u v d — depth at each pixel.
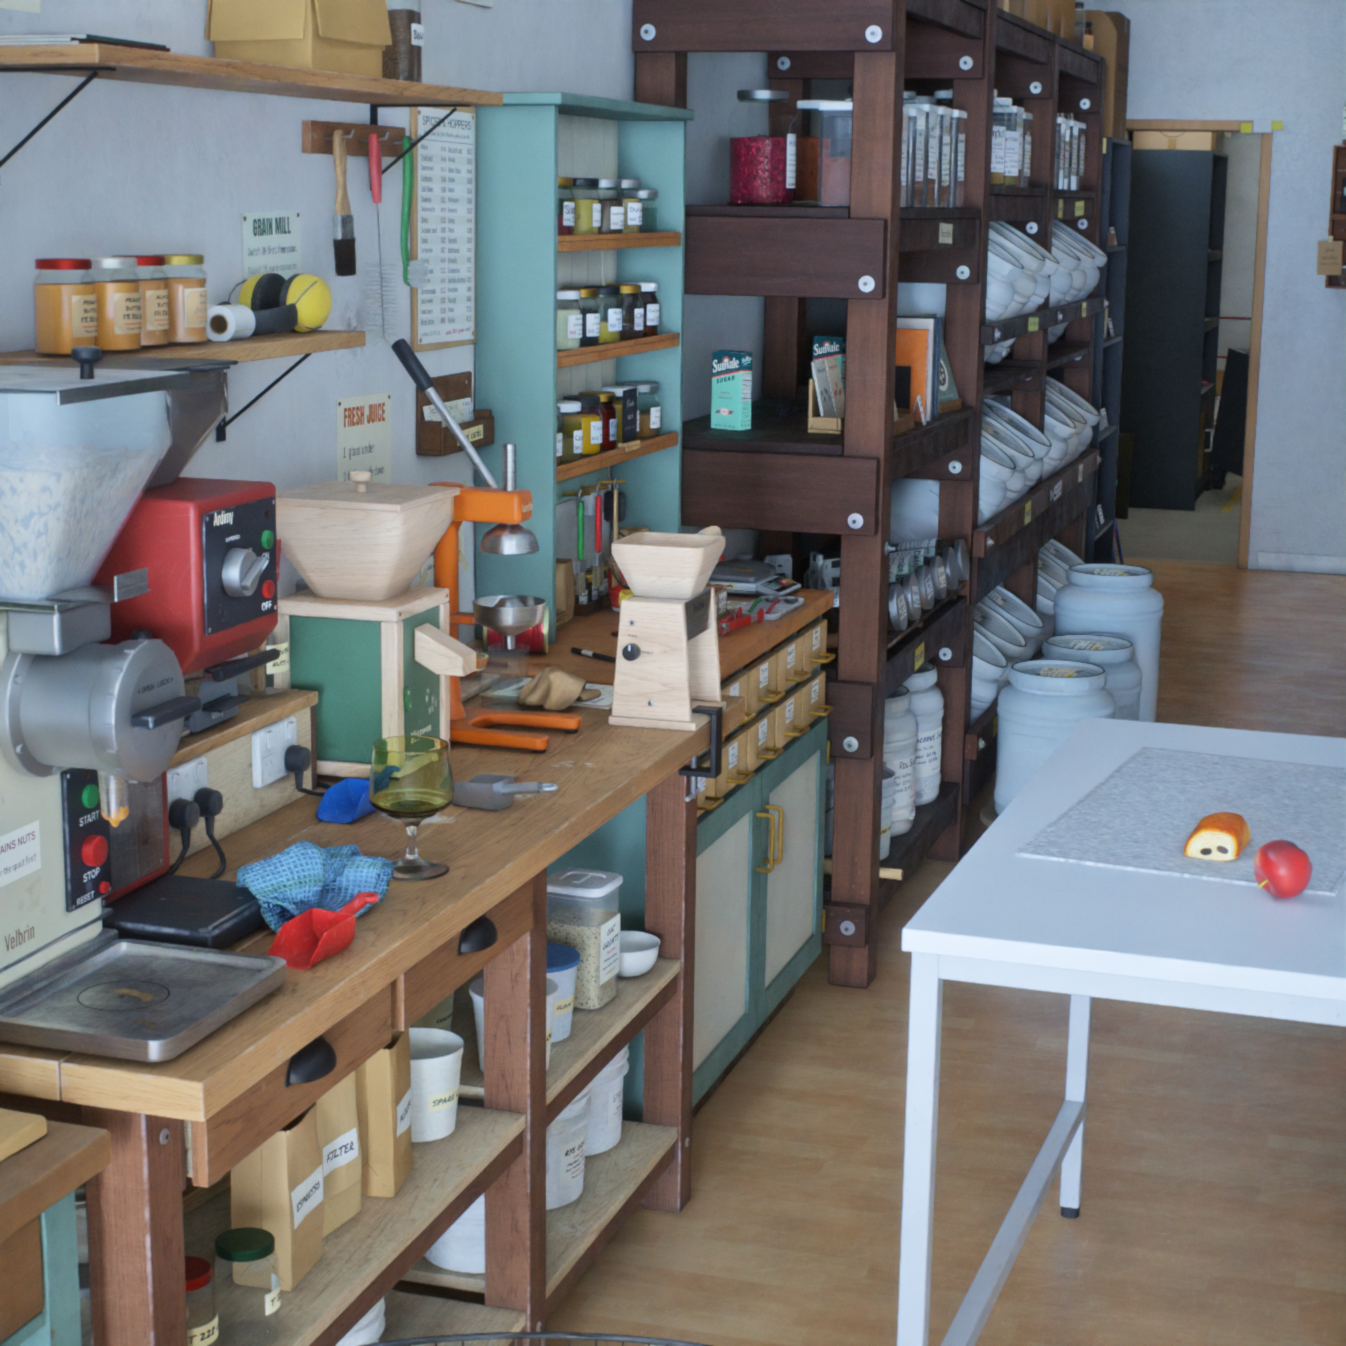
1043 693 6.145
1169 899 2.913
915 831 5.738
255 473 3.548
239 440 3.492
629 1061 4.186
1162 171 13.278
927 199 5.494
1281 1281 3.837
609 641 4.424
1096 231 7.995
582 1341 3.609
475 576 4.409
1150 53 11.122
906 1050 4.875
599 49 4.862
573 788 3.322
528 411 4.317
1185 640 9.520
